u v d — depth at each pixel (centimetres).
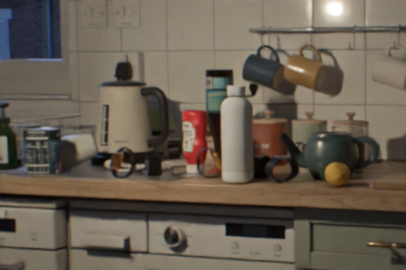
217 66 277.7
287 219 216.7
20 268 232.7
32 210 231.5
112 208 229.9
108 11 286.8
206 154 234.9
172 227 222.9
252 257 219.7
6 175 232.8
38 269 233.0
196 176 229.8
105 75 289.2
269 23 271.7
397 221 205.7
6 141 244.9
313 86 259.4
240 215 220.0
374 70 252.8
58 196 235.5
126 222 228.8
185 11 279.2
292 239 216.2
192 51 279.8
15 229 233.4
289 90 271.7
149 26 283.2
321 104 269.5
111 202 229.8
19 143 300.6
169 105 283.6
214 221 221.7
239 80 276.1
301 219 212.3
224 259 222.5
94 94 290.9
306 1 267.7
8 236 234.2
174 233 222.8
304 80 259.4
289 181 219.7
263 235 218.2
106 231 230.7
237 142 213.9
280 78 266.1
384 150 264.9
